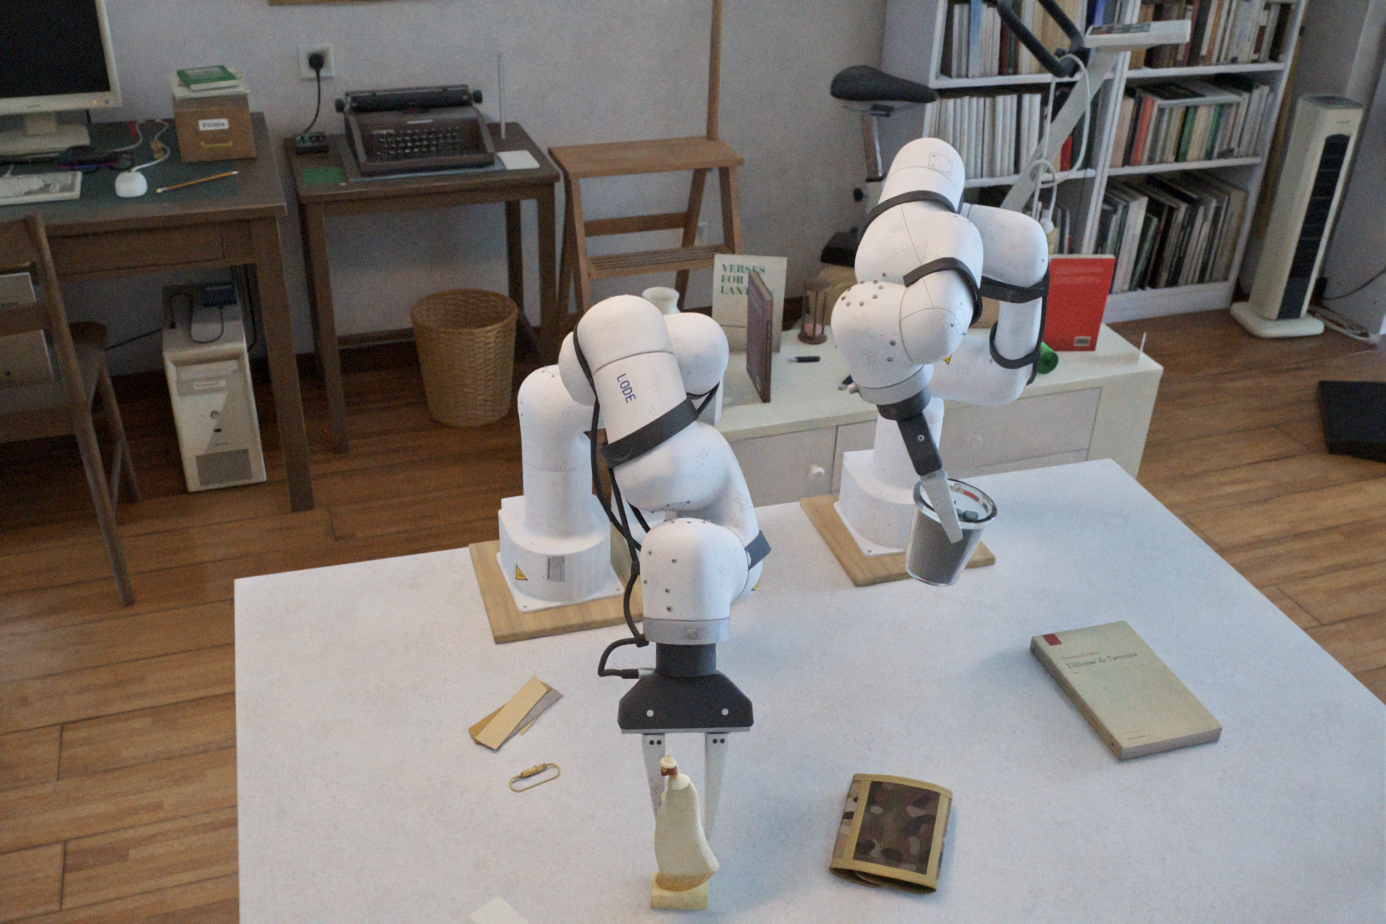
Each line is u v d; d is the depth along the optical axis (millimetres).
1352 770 1367
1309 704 1458
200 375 2941
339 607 1557
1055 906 1201
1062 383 2661
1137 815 1303
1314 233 3929
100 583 2764
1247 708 1449
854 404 2546
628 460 1151
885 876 1214
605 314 1182
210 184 2732
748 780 1331
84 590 2741
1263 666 1514
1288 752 1389
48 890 2057
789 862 1238
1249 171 4044
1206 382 3767
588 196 3633
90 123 3098
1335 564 2975
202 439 3017
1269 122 3935
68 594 2727
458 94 3188
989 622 1572
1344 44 3944
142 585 2763
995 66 3535
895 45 3612
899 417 1284
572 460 1482
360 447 3293
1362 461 3395
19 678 2492
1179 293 4146
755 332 2536
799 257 3958
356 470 3196
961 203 1386
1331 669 1513
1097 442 2780
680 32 3489
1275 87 3890
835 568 1660
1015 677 1485
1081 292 2712
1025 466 2743
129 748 2341
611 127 3557
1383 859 1259
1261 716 1438
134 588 2753
